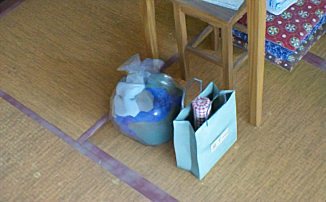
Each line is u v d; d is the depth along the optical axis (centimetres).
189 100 250.0
